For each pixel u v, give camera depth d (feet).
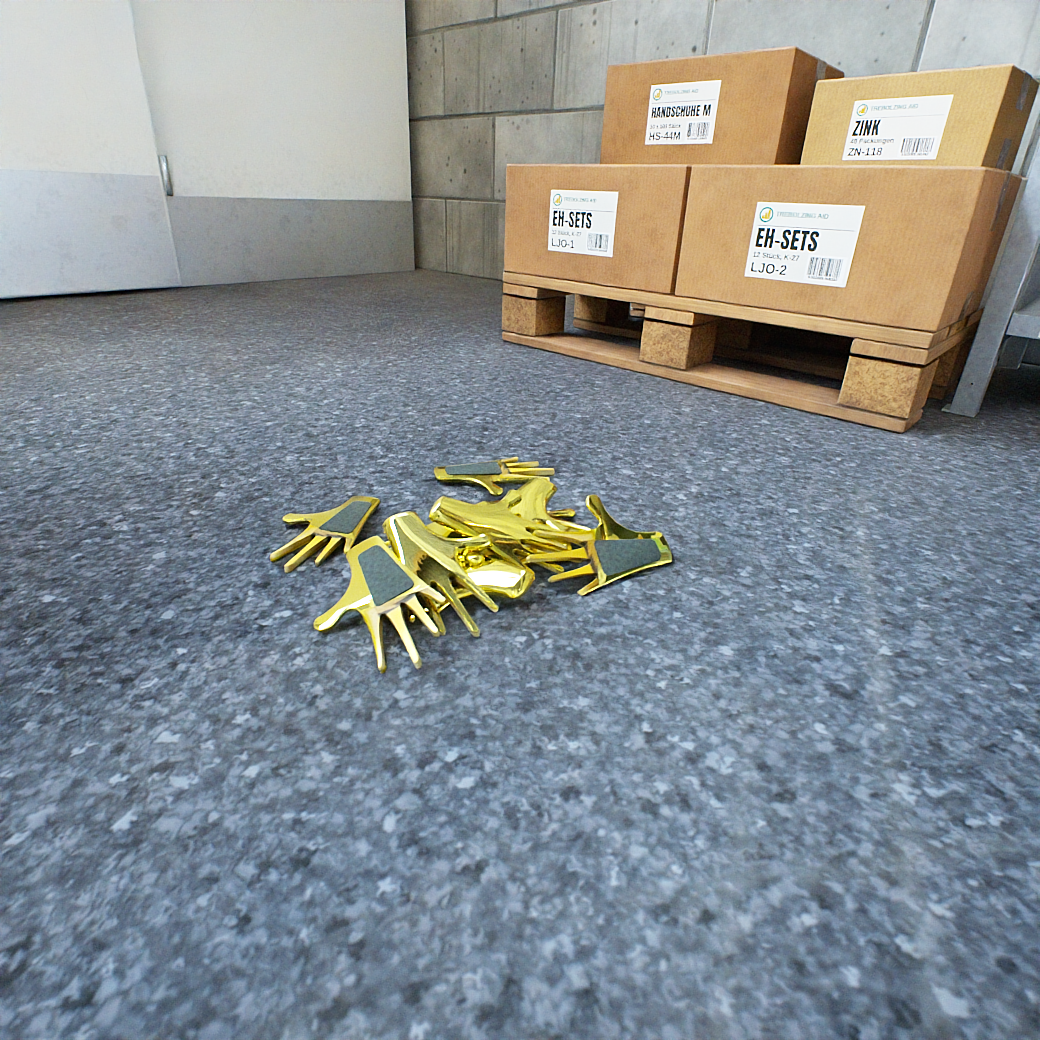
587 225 3.766
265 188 6.559
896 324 2.849
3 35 4.624
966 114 3.252
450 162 7.532
